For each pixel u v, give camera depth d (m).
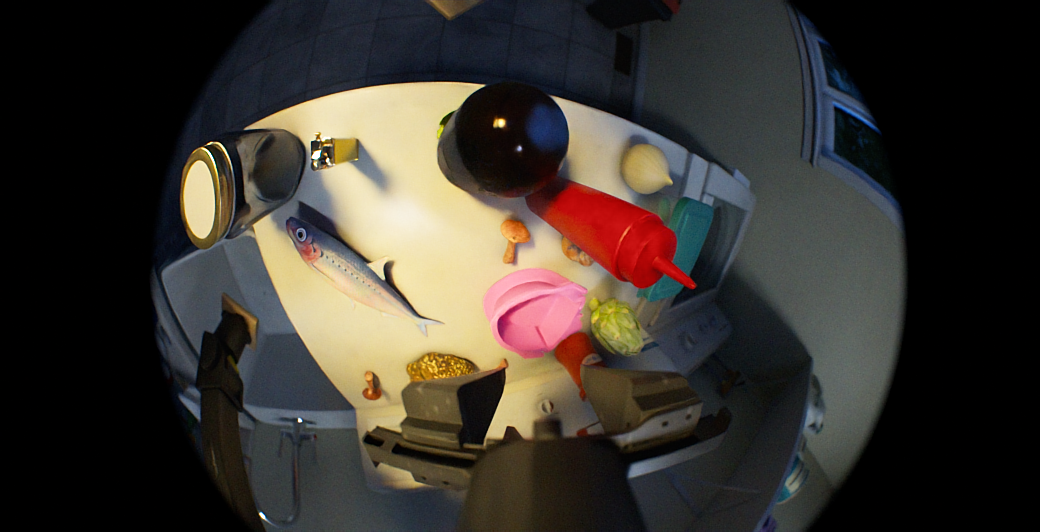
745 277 0.728
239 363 0.263
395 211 0.211
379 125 0.158
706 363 0.733
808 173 0.344
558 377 0.504
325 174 0.156
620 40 0.822
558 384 0.490
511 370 0.444
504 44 0.715
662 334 0.658
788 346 0.505
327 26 0.279
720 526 0.145
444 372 0.323
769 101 0.382
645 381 0.081
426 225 0.234
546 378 0.497
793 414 0.269
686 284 0.114
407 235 0.230
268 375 0.342
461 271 0.283
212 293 0.187
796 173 0.401
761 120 0.466
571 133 0.239
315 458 0.274
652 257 0.131
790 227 0.488
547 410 0.421
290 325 0.489
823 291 0.354
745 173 0.638
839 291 0.274
